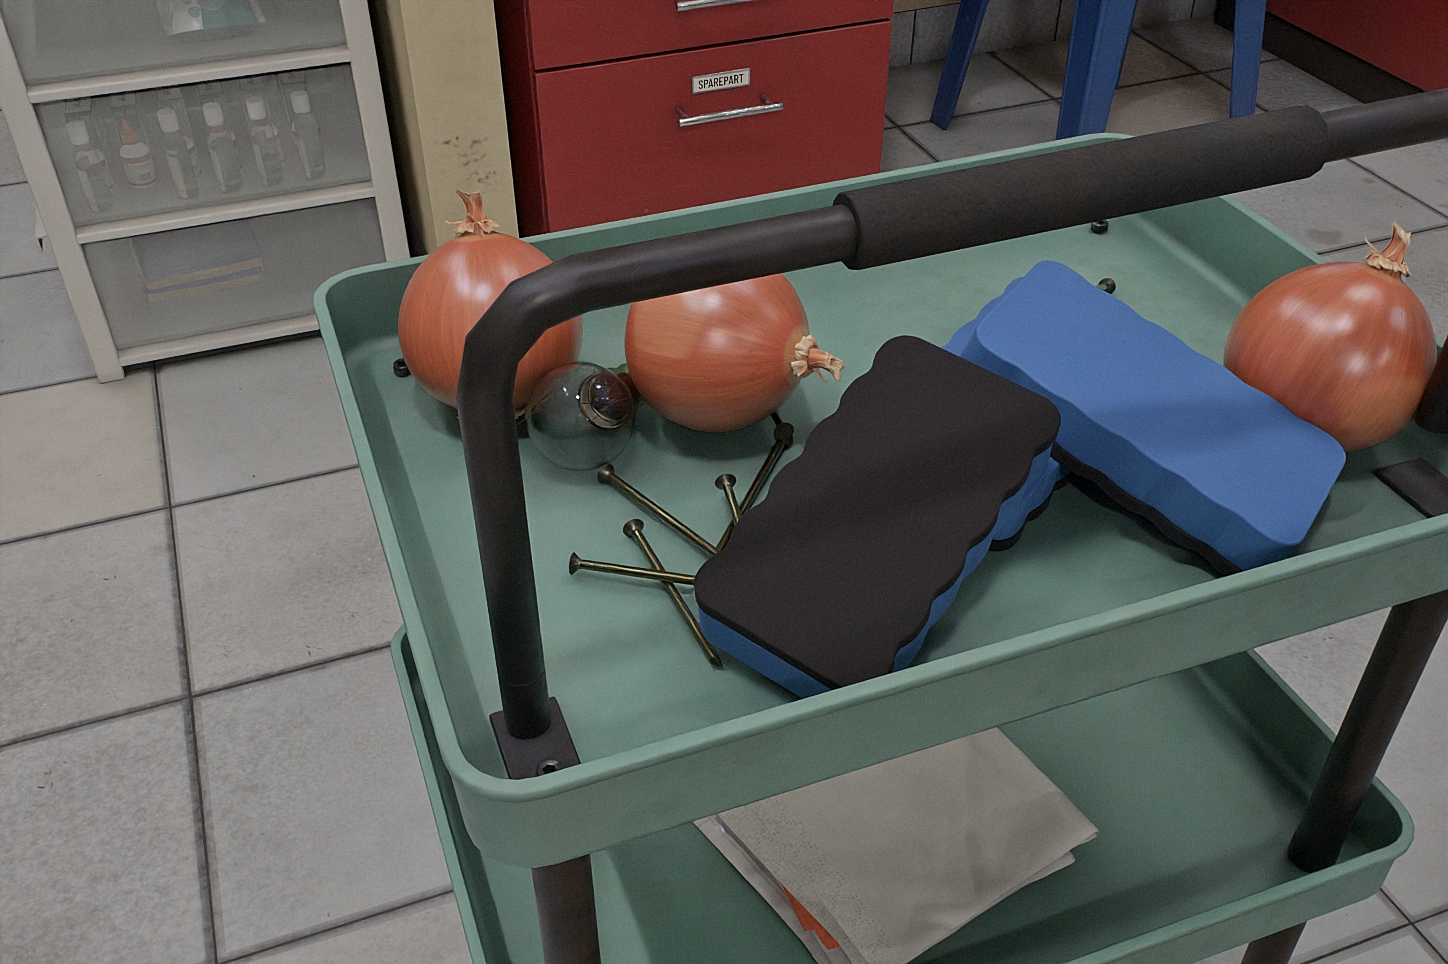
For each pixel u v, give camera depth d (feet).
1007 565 1.750
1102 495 1.859
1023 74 8.000
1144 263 2.345
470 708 1.566
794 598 1.538
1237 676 2.500
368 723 4.156
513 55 5.405
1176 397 1.765
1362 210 6.667
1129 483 1.722
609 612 1.686
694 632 1.643
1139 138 1.356
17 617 4.524
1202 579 1.728
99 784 3.985
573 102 5.259
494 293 1.836
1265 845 2.297
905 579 1.545
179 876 3.738
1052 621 1.670
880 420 1.674
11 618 4.521
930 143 7.292
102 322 5.420
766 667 1.561
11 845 3.823
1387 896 3.674
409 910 3.648
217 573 4.684
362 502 4.977
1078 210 1.327
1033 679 1.509
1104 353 1.785
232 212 5.344
